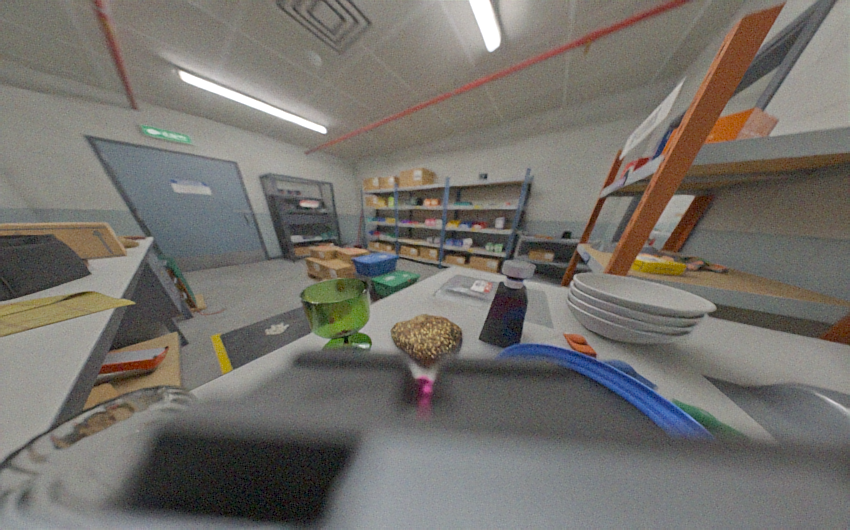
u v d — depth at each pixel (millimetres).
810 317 329
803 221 443
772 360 263
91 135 1779
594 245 865
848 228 373
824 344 301
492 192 2504
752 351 280
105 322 311
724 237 627
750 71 785
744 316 496
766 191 546
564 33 1120
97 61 1426
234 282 2189
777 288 389
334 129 2484
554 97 1714
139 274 585
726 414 187
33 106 1562
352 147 3144
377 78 1530
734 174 502
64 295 380
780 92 605
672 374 234
